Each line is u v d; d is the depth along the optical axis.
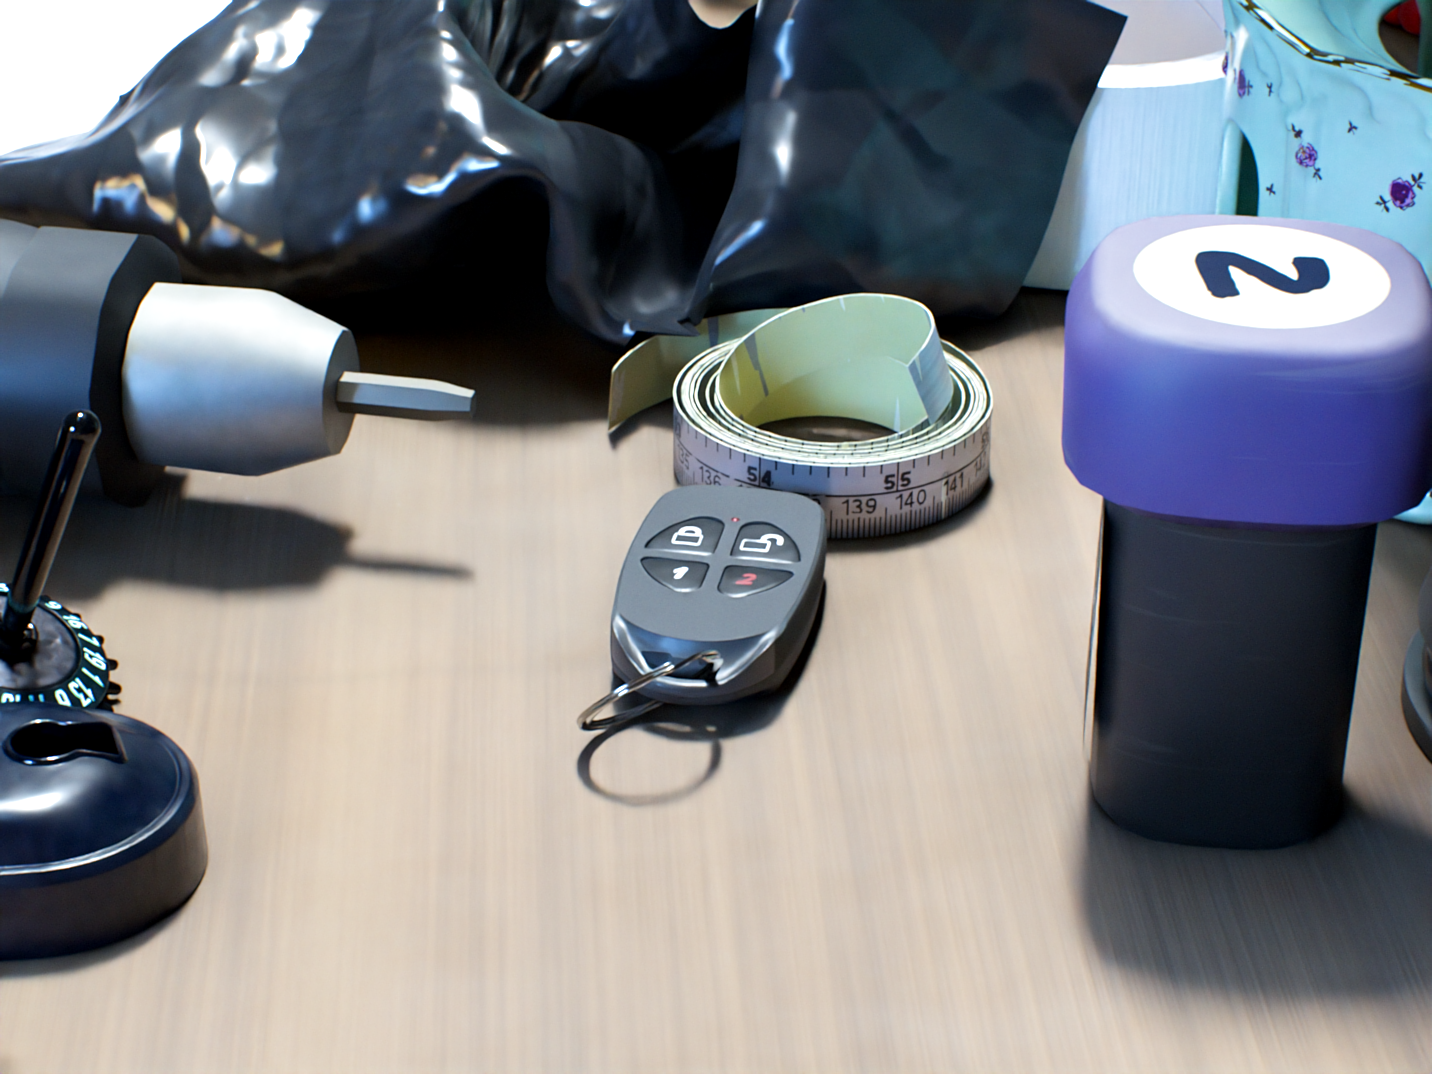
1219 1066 0.472
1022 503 0.621
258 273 0.656
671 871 0.513
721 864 0.515
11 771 0.496
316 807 0.527
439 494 0.621
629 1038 0.476
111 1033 0.475
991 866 0.515
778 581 0.566
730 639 0.549
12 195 0.670
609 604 0.585
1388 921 0.503
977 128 0.673
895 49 0.662
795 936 0.498
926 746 0.546
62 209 0.667
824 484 0.601
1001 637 0.577
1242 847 0.519
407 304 0.695
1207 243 0.504
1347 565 0.496
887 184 0.661
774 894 0.508
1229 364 0.474
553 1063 0.470
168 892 0.499
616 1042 0.475
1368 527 0.496
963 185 0.672
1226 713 0.506
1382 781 0.538
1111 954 0.495
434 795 0.531
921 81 0.666
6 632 0.543
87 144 0.674
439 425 0.646
